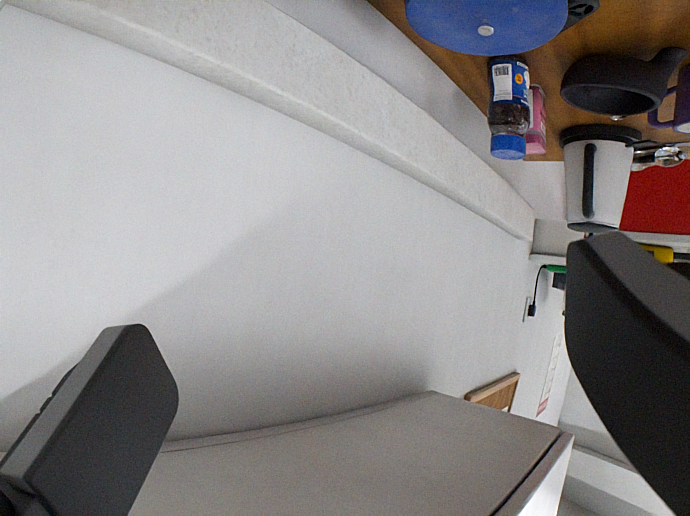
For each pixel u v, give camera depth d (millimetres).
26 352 382
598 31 448
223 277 487
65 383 73
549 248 1131
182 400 469
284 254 534
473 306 890
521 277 1132
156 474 374
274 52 443
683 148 684
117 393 74
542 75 613
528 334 1276
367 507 336
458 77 747
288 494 360
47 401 77
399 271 681
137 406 77
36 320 385
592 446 2025
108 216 415
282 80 450
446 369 834
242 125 491
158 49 403
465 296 854
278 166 522
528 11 367
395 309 683
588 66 479
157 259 444
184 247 459
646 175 1282
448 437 513
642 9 392
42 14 367
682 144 664
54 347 394
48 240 388
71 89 391
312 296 566
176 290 457
